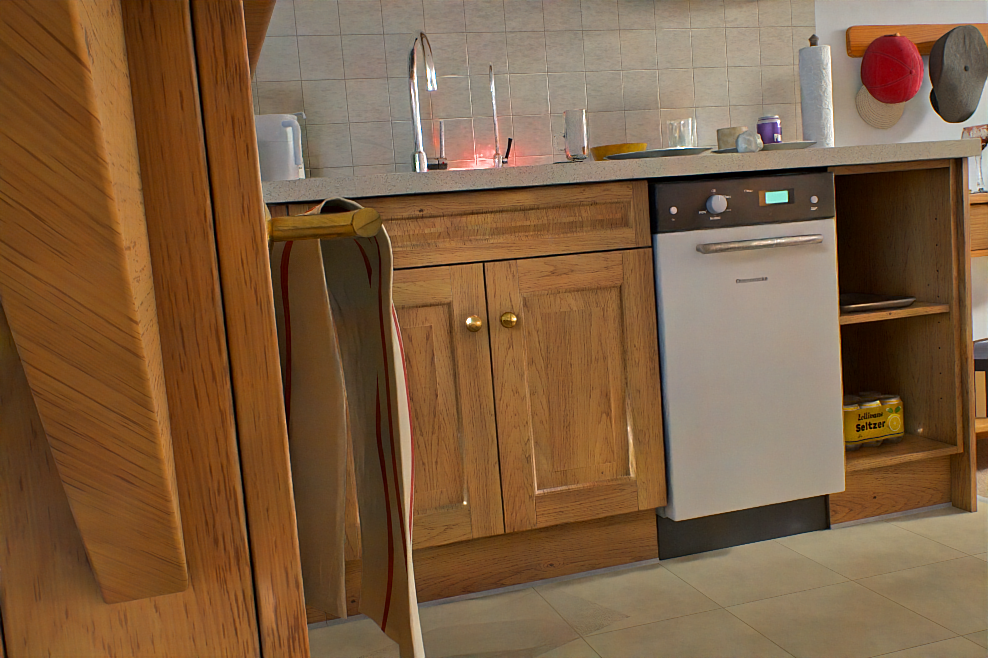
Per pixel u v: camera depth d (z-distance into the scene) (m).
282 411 0.389
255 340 0.383
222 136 0.374
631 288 2.075
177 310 0.374
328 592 0.563
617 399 2.092
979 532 2.253
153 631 0.381
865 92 2.849
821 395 2.225
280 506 0.392
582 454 2.074
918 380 2.496
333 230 0.453
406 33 2.460
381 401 0.578
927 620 1.811
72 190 0.229
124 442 0.302
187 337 0.376
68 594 0.371
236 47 0.372
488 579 2.102
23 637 0.367
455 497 2.003
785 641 1.771
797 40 2.791
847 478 2.356
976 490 2.393
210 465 0.382
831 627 1.814
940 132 2.973
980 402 2.716
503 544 2.106
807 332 2.200
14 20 0.195
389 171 2.476
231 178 0.376
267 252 0.383
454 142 2.519
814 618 1.859
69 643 0.372
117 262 0.248
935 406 2.447
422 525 1.981
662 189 2.062
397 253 1.921
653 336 2.100
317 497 0.556
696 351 2.121
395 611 0.662
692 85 2.705
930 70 2.883
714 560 2.207
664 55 2.673
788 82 2.794
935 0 2.929
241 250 0.379
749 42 2.747
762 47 2.760
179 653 0.385
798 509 2.331
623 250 2.063
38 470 0.364
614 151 2.440
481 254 1.971
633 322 2.083
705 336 2.125
